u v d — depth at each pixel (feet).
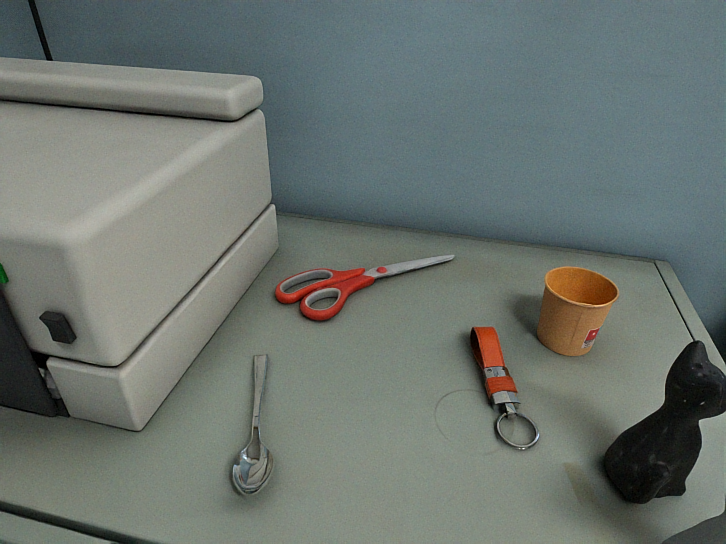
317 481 1.084
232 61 1.890
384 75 1.788
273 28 1.789
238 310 1.592
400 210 2.067
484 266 1.848
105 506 1.026
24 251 0.925
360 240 1.995
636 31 1.542
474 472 1.111
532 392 1.319
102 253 0.962
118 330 1.044
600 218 1.888
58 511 1.015
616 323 1.575
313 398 1.285
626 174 1.779
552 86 1.681
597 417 1.251
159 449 1.145
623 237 1.908
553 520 1.020
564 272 1.483
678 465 1.011
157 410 1.241
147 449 1.144
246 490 1.000
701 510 1.045
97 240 0.944
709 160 1.692
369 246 1.956
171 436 1.176
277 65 1.858
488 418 1.241
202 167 1.280
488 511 1.034
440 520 1.015
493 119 1.783
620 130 1.706
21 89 1.542
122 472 1.093
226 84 1.443
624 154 1.745
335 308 1.559
